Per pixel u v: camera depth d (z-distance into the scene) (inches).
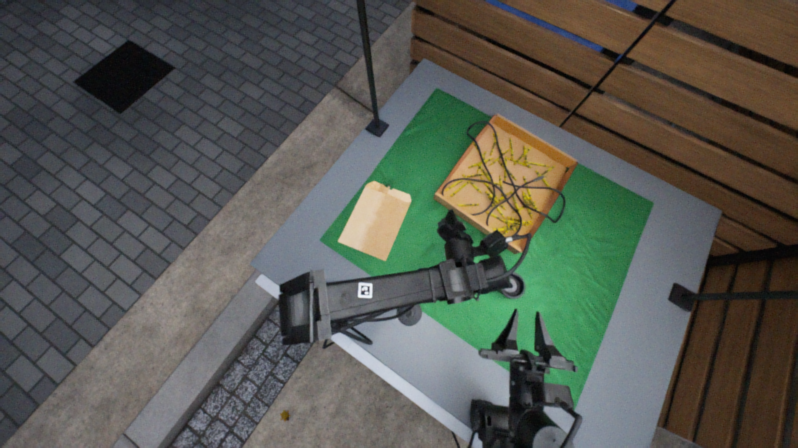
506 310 29.14
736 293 24.76
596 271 30.63
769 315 38.64
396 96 37.74
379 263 30.45
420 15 39.62
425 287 15.71
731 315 42.93
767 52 24.16
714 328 44.09
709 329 44.68
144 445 47.06
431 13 40.02
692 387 42.25
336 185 33.37
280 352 56.41
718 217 32.98
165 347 56.44
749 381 37.24
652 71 82.18
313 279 12.63
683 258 31.32
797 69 57.72
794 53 23.38
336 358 56.37
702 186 37.48
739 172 33.46
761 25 23.10
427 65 39.57
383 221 31.78
